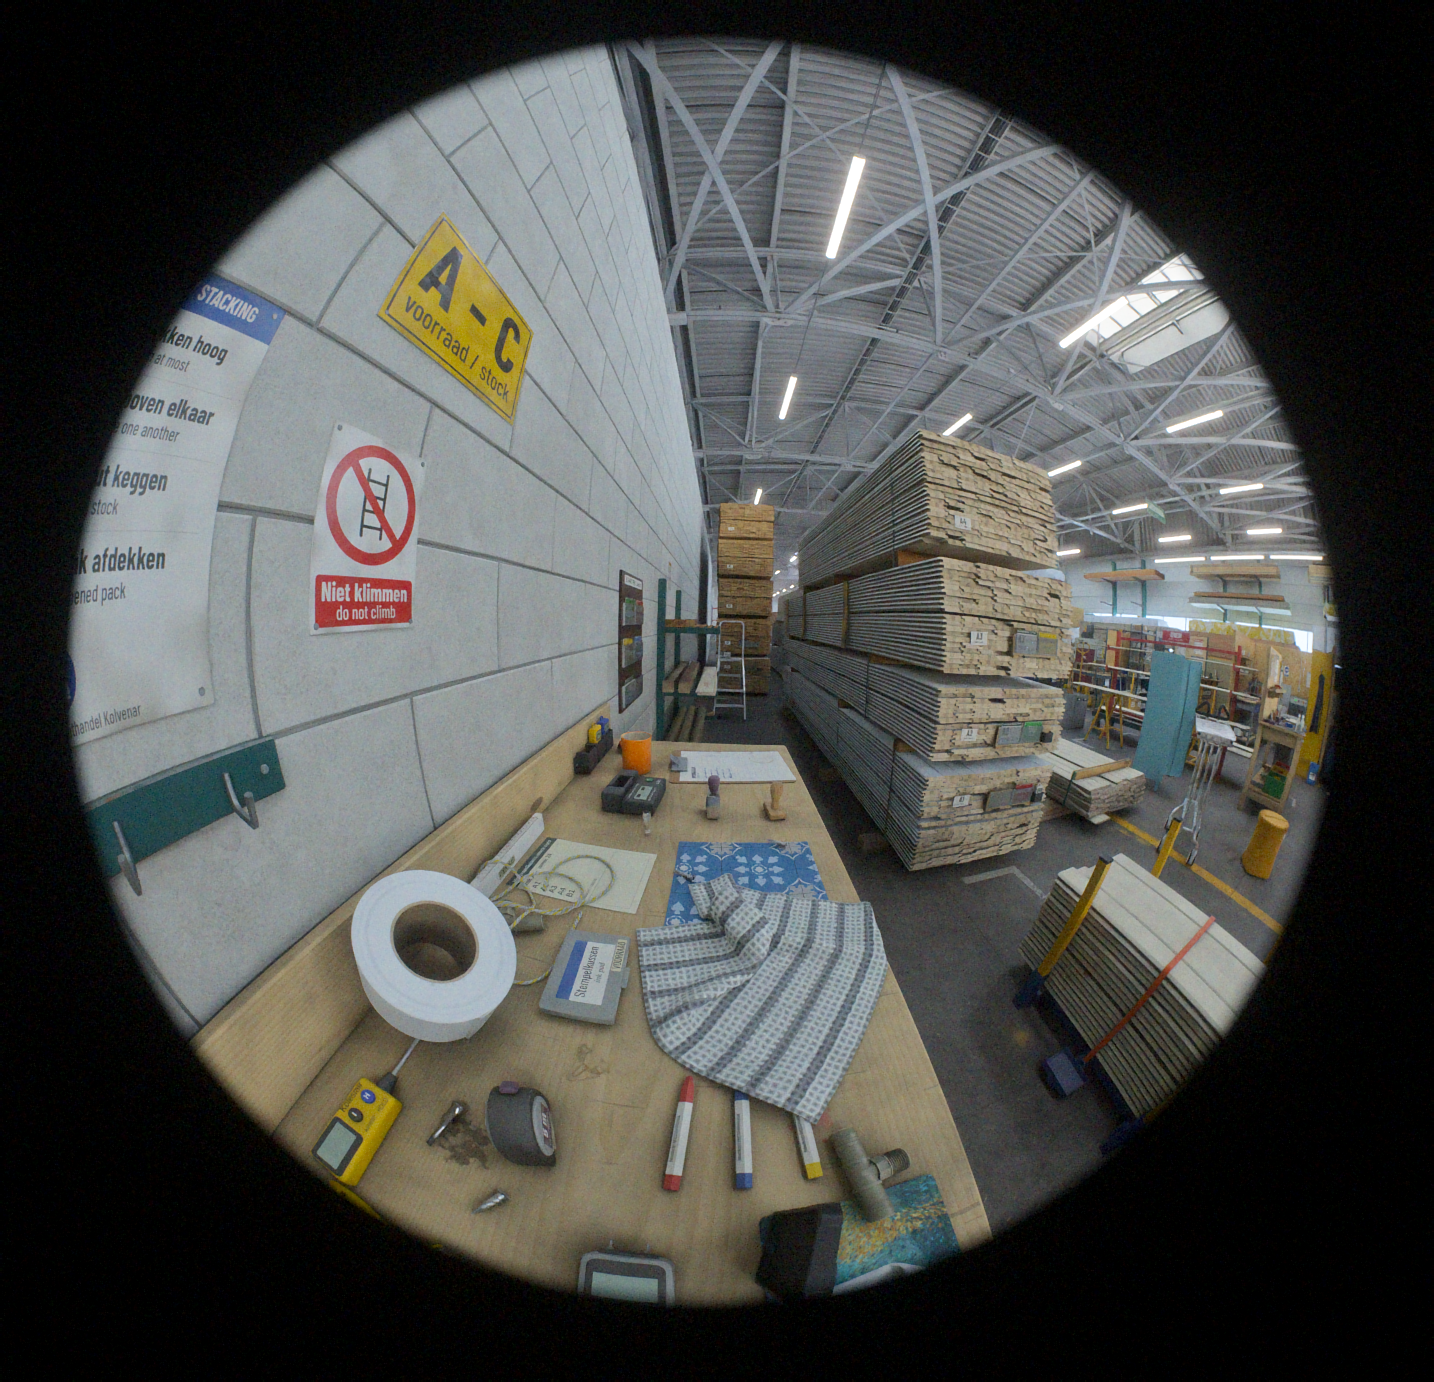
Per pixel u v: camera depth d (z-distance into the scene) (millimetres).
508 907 380
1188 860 716
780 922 417
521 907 382
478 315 330
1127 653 4826
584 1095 168
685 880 512
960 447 1337
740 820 703
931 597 1439
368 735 304
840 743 2833
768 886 499
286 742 192
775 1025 259
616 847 592
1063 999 504
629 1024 259
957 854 1518
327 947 157
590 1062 206
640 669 1760
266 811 156
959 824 1506
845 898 459
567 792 784
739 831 662
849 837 2051
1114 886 596
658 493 2033
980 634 1350
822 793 2683
